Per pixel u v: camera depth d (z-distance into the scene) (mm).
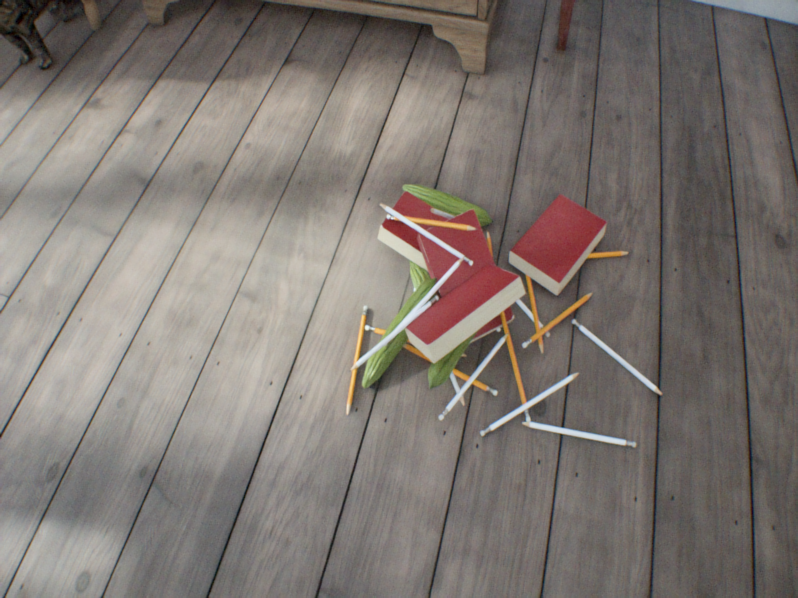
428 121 1438
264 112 1483
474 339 1093
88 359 1120
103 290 1207
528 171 1336
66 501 970
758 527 899
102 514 958
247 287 1195
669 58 1547
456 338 976
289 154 1397
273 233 1268
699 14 1659
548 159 1354
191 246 1259
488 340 1108
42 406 1068
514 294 997
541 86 1495
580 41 1594
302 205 1308
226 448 1015
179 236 1276
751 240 1209
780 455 960
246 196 1330
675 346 1083
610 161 1345
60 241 1285
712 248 1201
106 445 1024
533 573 887
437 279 1097
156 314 1170
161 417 1050
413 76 1534
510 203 1287
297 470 990
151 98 1539
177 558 917
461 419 1028
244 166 1382
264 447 1014
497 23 1651
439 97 1484
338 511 951
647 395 1034
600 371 1064
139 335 1145
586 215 1218
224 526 943
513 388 1054
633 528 913
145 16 1760
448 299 1059
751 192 1281
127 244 1271
